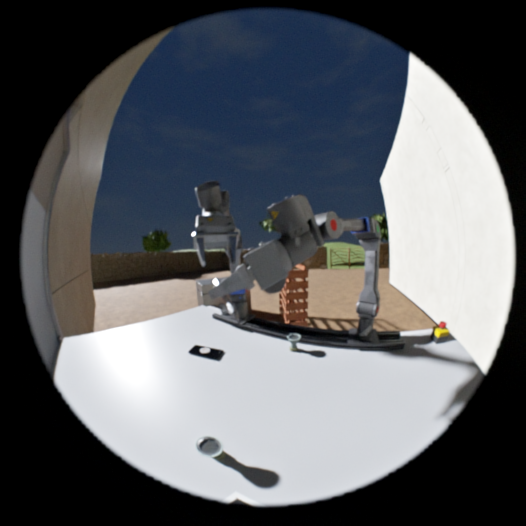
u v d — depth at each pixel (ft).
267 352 1.650
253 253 0.699
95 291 9.649
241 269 0.686
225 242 1.086
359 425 0.436
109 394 0.379
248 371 1.285
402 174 6.862
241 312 2.453
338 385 0.938
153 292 13.143
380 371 0.922
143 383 0.757
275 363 1.421
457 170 1.563
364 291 1.533
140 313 7.389
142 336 1.602
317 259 31.049
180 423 0.491
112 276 17.173
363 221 1.251
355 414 0.554
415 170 4.914
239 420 0.649
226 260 43.427
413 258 7.208
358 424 0.449
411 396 0.434
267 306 10.454
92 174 3.381
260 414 0.723
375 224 1.305
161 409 0.556
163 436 0.305
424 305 5.148
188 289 15.589
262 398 0.905
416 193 5.620
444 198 2.989
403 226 8.701
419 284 6.138
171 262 29.551
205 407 0.731
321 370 1.208
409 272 7.861
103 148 3.617
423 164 3.860
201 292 7.389
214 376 1.157
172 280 21.260
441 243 3.782
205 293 7.467
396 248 10.799
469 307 1.493
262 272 0.701
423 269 5.728
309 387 0.995
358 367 1.104
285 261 0.765
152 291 13.514
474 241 1.472
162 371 1.038
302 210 0.768
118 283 15.727
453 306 2.513
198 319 2.599
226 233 1.030
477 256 1.335
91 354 0.673
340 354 1.414
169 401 0.679
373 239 1.419
